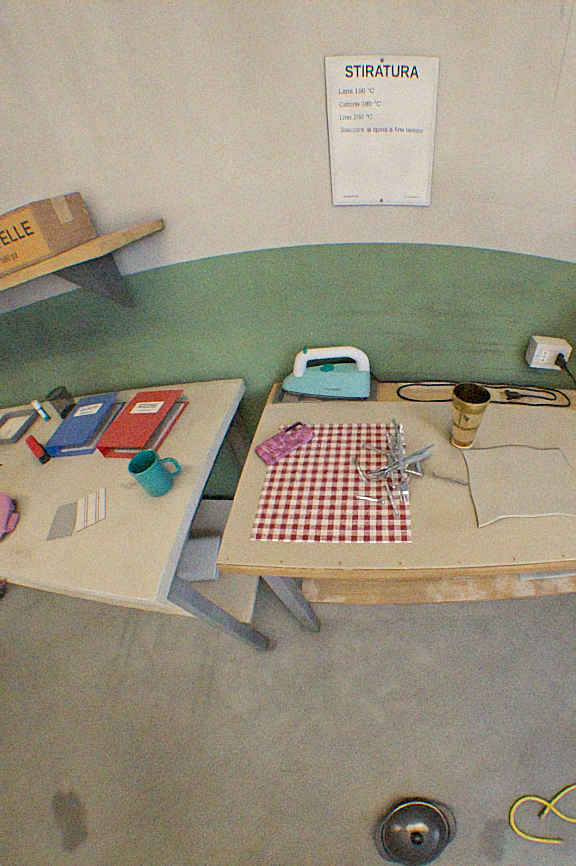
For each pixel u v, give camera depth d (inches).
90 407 33.72
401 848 29.09
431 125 18.27
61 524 24.81
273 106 16.90
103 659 45.92
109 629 49.70
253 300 31.17
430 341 35.61
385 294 31.19
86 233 20.82
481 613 54.16
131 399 37.52
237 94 15.84
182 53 12.89
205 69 14.04
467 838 31.29
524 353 36.19
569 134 17.53
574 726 40.37
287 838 31.39
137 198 21.09
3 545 22.89
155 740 38.56
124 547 23.75
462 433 29.87
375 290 30.84
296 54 14.00
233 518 26.81
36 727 35.88
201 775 36.12
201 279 28.66
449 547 25.15
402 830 30.60
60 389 37.93
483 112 17.20
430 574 24.83
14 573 21.15
